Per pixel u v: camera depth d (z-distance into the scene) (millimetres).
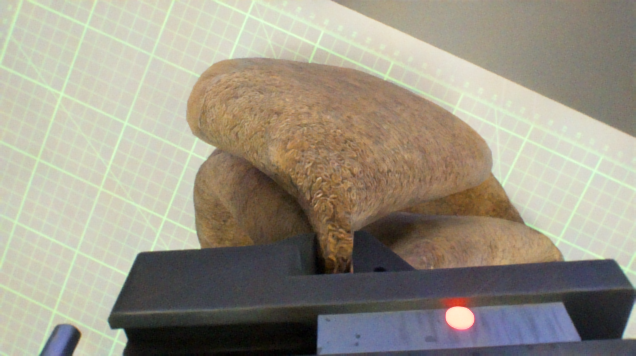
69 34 354
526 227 279
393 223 281
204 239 354
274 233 211
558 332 79
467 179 224
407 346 80
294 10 341
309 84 193
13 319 382
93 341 379
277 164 152
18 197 371
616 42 331
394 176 163
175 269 95
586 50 333
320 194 140
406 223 273
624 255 344
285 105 167
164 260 98
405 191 172
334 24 340
